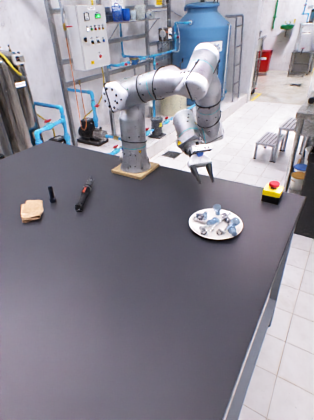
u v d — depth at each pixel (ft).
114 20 11.705
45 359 2.516
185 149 4.568
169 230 3.874
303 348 5.466
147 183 4.952
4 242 3.795
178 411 2.167
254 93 20.613
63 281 3.211
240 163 11.803
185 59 15.852
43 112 11.565
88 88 13.201
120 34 13.912
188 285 3.099
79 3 11.834
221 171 11.301
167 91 3.911
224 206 4.299
